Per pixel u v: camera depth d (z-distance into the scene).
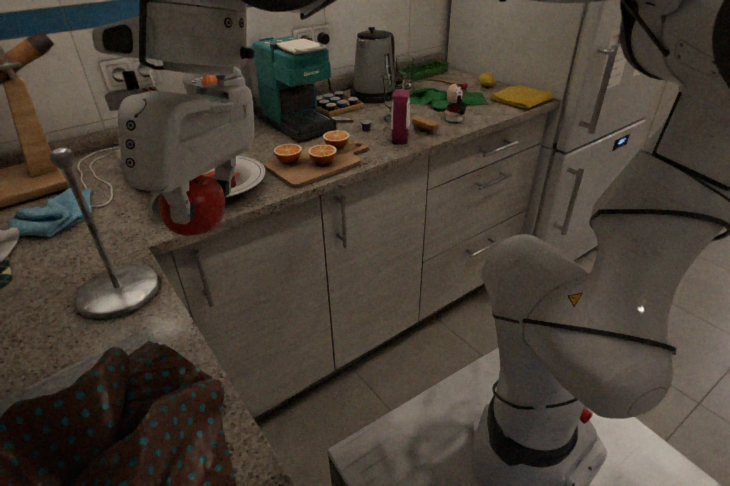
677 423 1.621
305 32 1.641
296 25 1.619
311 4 0.360
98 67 1.328
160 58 0.405
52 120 1.320
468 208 1.720
